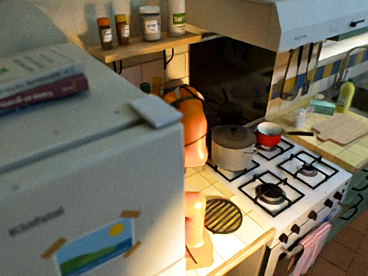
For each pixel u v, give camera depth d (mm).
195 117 752
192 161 787
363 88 2162
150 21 965
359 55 2208
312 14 892
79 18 940
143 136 483
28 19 857
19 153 443
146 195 543
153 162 513
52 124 511
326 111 1833
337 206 1526
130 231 563
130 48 956
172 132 507
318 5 905
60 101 584
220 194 1293
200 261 982
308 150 1614
